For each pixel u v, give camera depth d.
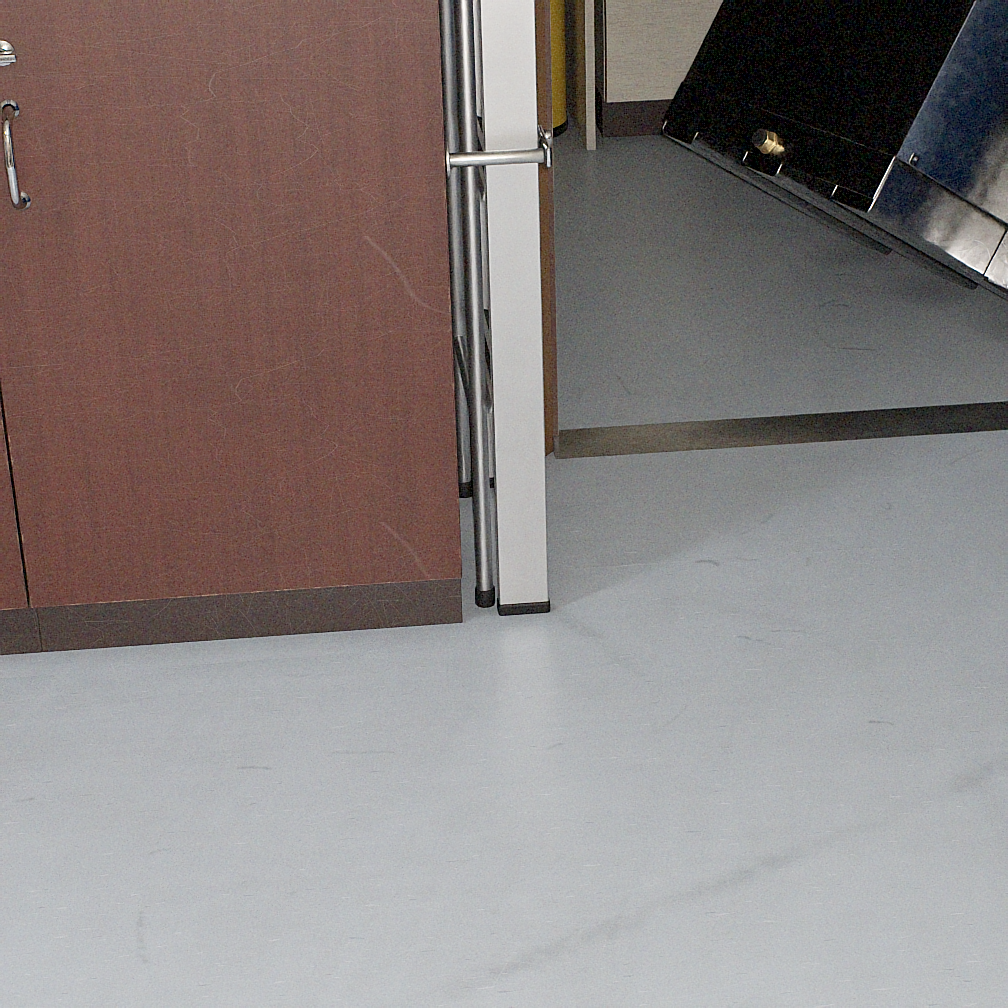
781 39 3.316
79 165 2.246
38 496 2.395
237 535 2.437
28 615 2.509
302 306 2.332
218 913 2.060
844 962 1.965
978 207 3.177
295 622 2.545
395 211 2.298
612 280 3.637
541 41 2.764
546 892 2.075
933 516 2.789
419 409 2.394
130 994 1.953
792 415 3.095
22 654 2.528
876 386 3.187
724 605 2.588
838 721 2.342
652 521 2.800
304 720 2.376
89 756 2.321
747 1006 1.913
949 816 2.172
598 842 2.148
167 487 2.405
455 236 2.729
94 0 2.178
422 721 2.366
